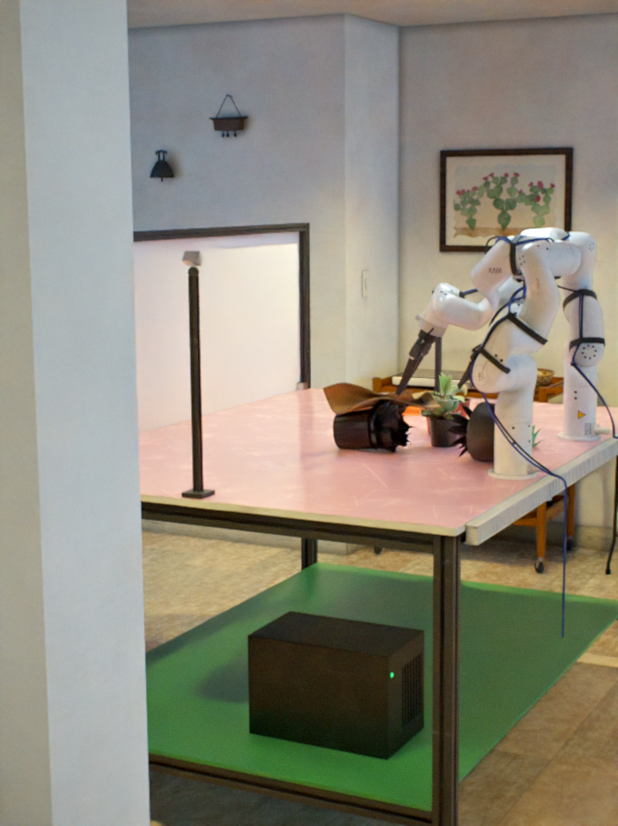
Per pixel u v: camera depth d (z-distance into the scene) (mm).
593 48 6014
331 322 6129
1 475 1191
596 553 6244
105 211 1233
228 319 4656
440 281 6489
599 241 6124
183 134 6332
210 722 3668
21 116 1127
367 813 3235
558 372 6295
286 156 6112
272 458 3819
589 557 6177
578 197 6138
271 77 6089
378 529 3114
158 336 4286
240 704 3795
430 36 6339
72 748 1241
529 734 4180
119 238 1255
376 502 3270
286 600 4755
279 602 4733
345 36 5912
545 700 4456
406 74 6418
